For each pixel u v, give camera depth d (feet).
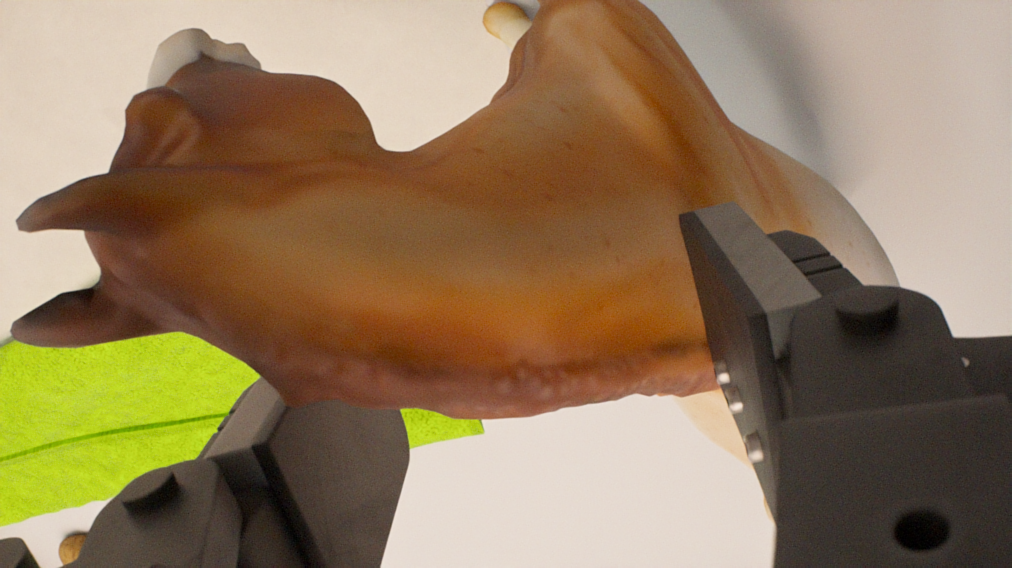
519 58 0.375
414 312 0.235
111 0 0.591
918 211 0.763
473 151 0.276
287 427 0.248
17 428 0.965
